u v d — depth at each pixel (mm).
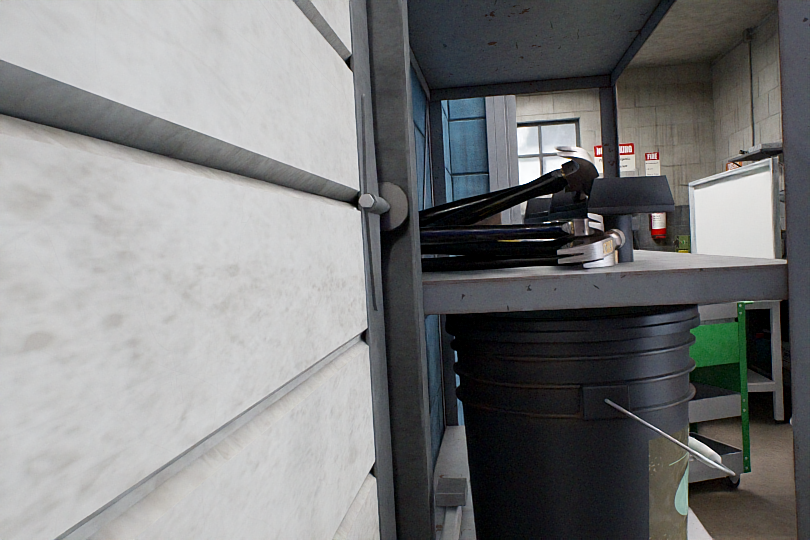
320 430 384
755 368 4568
